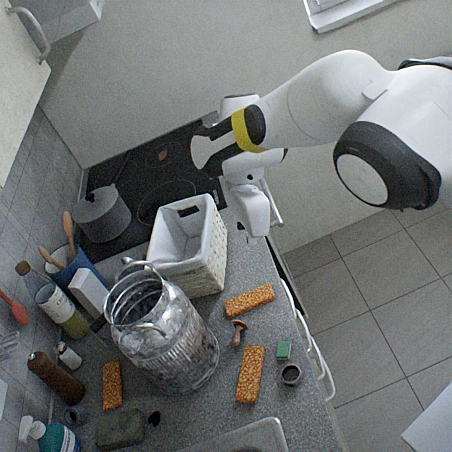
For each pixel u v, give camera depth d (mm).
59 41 1708
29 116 885
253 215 932
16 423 912
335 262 2238
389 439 1516
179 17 1750
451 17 1951
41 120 1760
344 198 2307
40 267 1302
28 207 1387
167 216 1289
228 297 1140
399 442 1495
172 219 1296
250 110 698
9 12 988
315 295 2128
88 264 1281
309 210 2301
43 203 1492
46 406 1035
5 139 756
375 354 1791
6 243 1191
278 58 1899
